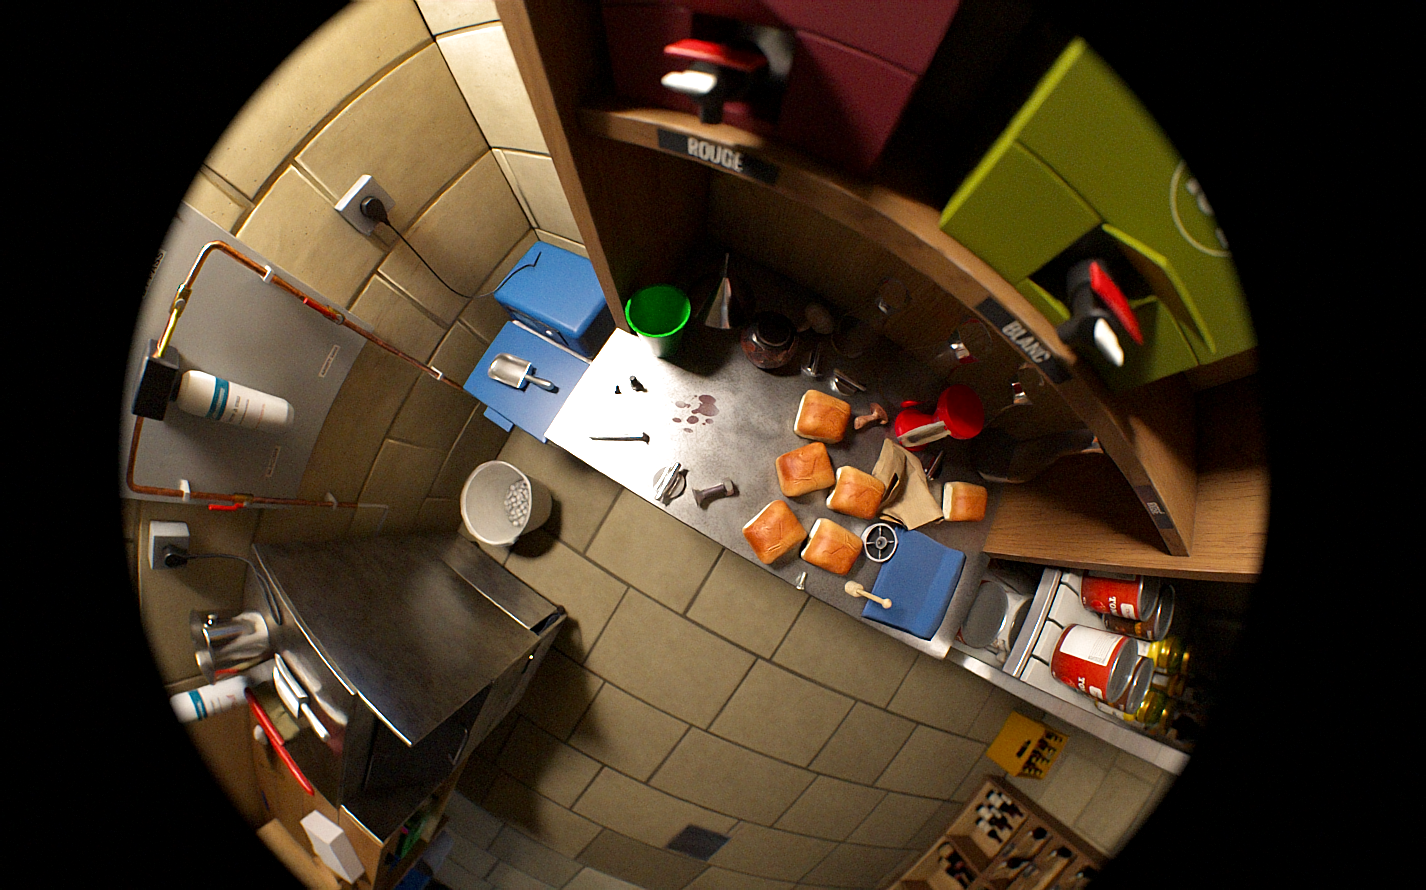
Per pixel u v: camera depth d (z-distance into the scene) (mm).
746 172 173
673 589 1238
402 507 878
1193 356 67
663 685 1185
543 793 1089
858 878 993
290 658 320
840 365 516
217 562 285
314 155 210
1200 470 132
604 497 1280
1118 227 67
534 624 937
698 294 496
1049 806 688
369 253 427
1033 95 55
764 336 461
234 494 302
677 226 426
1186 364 74
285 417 357
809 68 101
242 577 354
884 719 1161
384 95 235
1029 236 112
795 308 529
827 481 444
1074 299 110
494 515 1166
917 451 496
